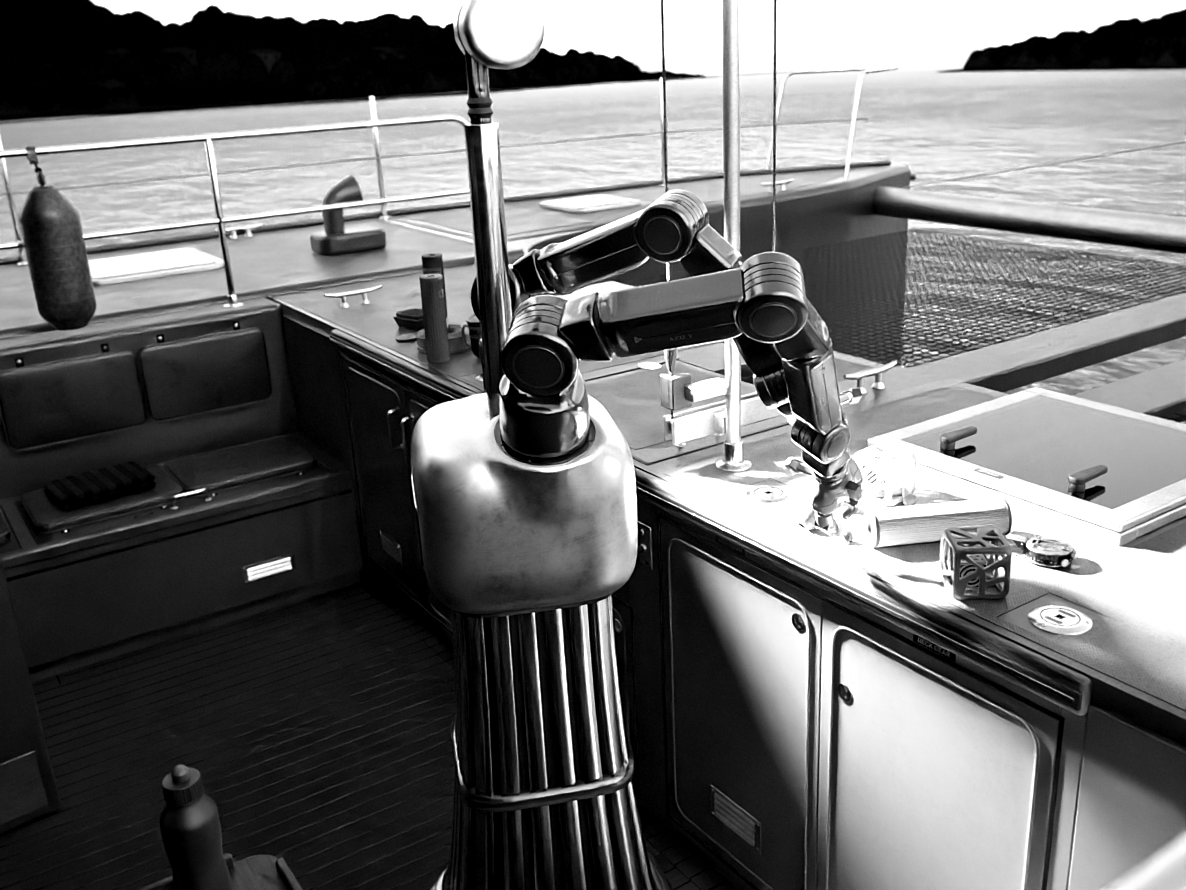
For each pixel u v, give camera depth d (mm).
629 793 2022
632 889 2036
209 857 1505
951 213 6642
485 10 1567
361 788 2957
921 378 2957
